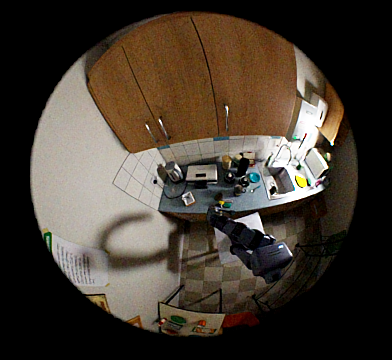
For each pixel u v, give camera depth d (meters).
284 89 0.160
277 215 1.177
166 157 1.072
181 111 0.360
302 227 0.778
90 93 0.155
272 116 0.299
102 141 0.355
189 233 1.443
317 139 0.426
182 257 1.185
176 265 0.975
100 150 0.349
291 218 1.012
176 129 0.442
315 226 0.573
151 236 0.701
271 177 0.948
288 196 0.608
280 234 0.952
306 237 0.598
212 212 0.328
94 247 0.189
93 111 0.236
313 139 0.467
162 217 0.947
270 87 0.187
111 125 0.381
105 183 0.384
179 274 0.944
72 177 0.176
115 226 0.389
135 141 0.503
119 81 0.184
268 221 1.186
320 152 0.434
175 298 0.550
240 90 0.248
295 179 0.667
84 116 0.189
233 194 0.808
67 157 0.142
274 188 0.800
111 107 0.287
